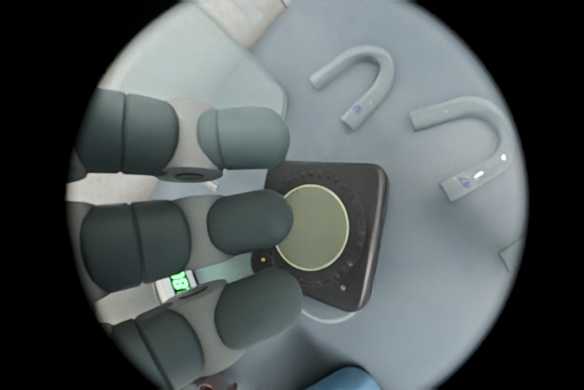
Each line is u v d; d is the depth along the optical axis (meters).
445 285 0.109
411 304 0.116
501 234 0.097
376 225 0.116
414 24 0.134
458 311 0.103
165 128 0.055
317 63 0.175
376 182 0.119
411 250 0.121
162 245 0.058
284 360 0.153
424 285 0.114
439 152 0.119
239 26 0.204
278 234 0.075
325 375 0.135
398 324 0.118
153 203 0.063
